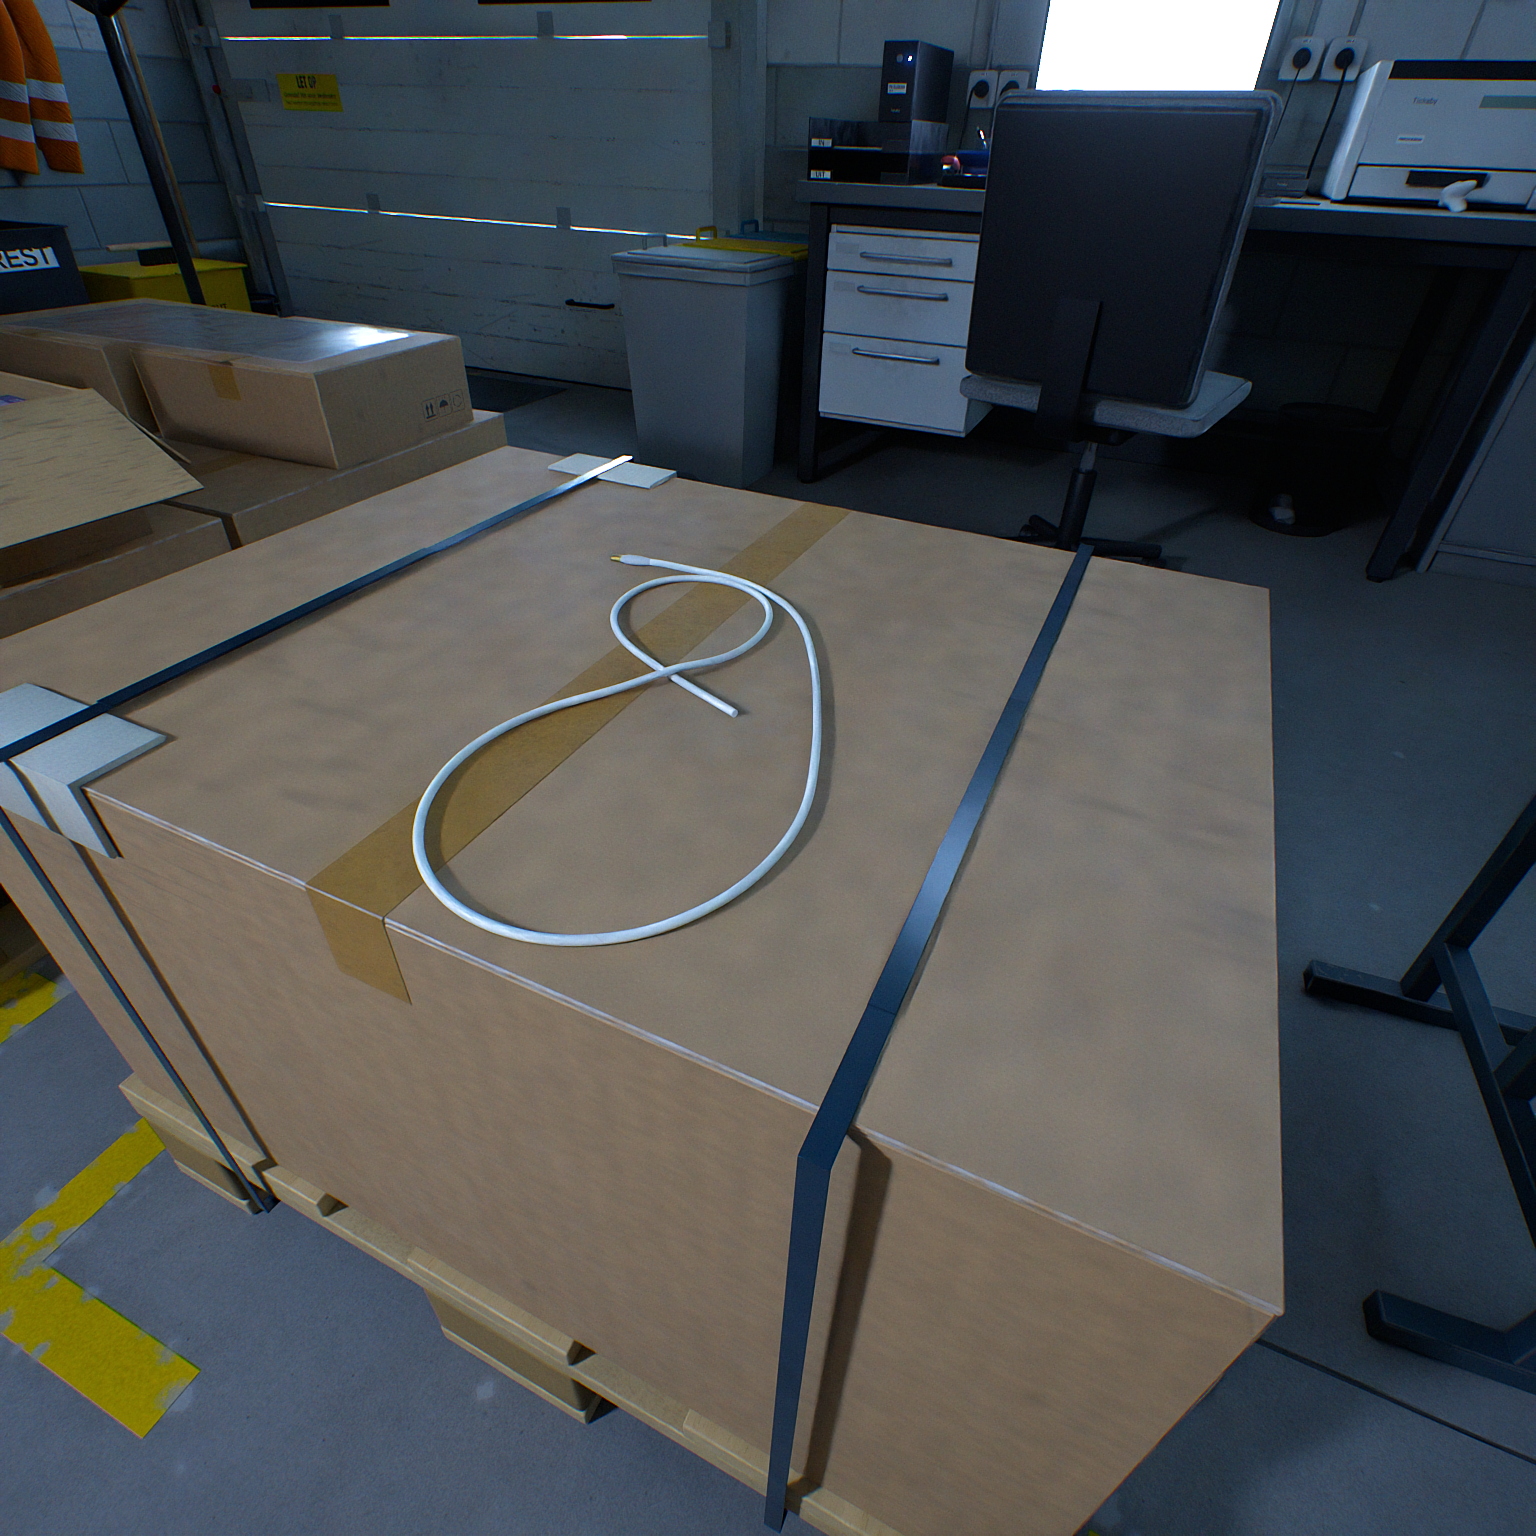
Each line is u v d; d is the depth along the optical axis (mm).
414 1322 725
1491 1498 651
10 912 1053
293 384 1207
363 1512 625
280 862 395
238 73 3291
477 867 396
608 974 348
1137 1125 301
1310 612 1912
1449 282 2194
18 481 849
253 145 3433
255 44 3199
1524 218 1644
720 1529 623
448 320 3500
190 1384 685
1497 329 1729
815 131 2046
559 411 3089
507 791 441
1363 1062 962
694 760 469
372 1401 679
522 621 595
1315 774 1410
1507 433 1914
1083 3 2100
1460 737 1514
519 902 379
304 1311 729
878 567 689
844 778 460
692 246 2427
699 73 2654
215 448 1333
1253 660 581
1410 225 1673
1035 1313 313
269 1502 628
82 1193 803
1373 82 1784
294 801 430
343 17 3011
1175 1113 305
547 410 3095
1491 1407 699
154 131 3297
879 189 2009
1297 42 2102
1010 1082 313
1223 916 385
